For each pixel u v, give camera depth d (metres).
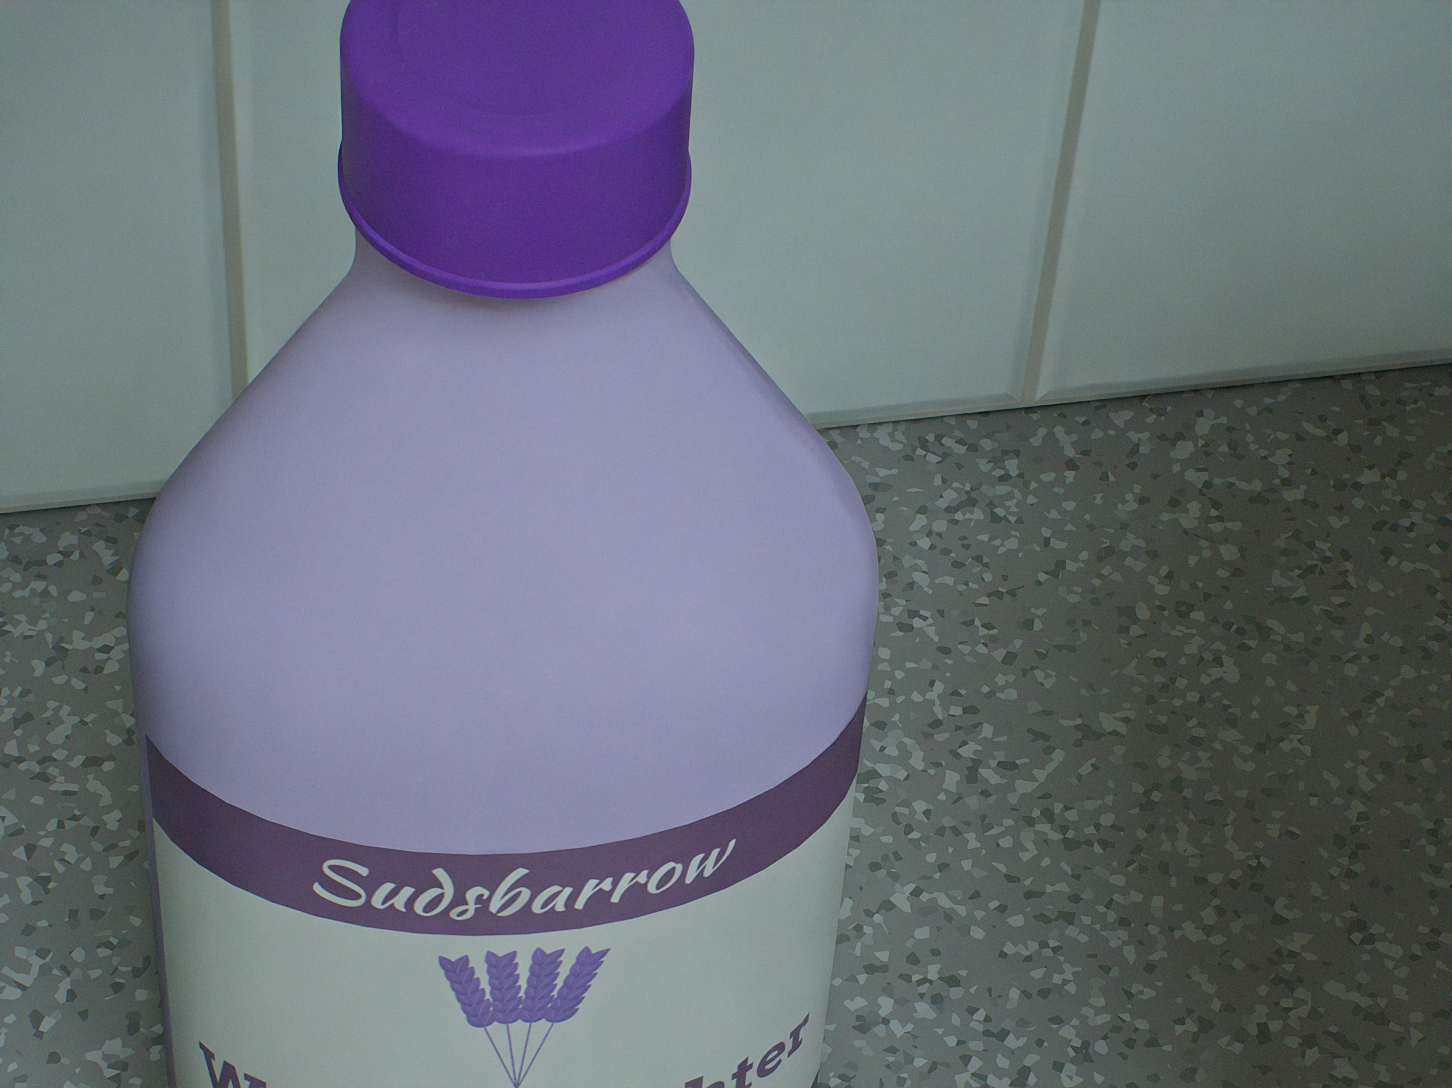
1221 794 0.727
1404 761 0.735
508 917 0.541
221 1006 0.572
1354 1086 0.689
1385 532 0.770
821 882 0.572
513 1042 0.564
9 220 0.691
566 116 0.456
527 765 0.517
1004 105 0.718
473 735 0.513
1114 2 0.704
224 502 0.508
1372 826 0.725
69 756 0.714
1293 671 0.746
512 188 0.456
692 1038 0.577
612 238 0.467
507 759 0.516
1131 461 0.777
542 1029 0.563
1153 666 0.745
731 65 0.697
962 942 0.702
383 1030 0.562
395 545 0.499
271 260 0.710
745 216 0.726
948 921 0.705
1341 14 0.718
